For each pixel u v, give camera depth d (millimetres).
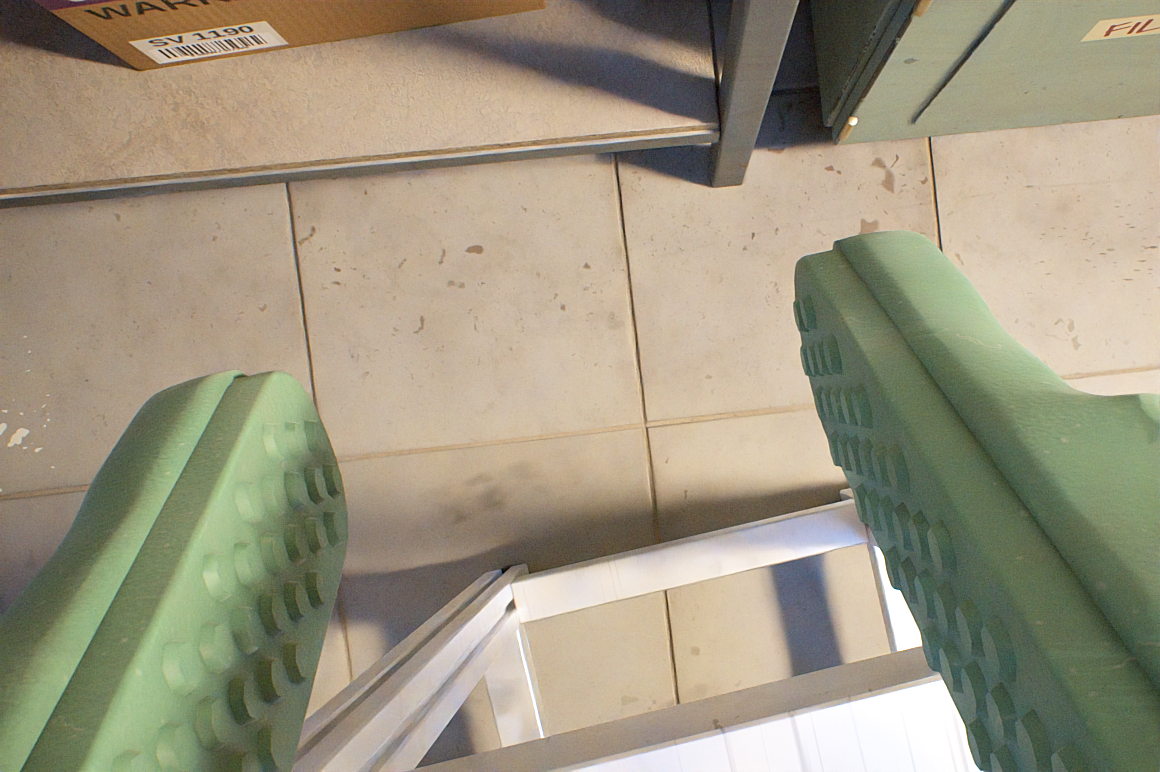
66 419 1028
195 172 825
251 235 1036
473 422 1058
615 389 1068
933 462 60
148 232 1029
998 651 51
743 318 1076
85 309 1026
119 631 58
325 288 1043
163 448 75
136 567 64
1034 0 665
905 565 70
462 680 684
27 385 1024
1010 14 685
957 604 60
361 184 1043
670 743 354
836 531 947
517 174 1055
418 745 560
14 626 59
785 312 1079
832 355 80
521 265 1057
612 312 1066
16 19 809
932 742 360
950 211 1090
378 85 831
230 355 1038
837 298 81
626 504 1072
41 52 811
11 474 1025
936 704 360
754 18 620
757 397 1079
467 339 1055
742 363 1077
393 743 542
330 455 95
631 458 1071
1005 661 51
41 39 811
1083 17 707
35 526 1028
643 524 1073
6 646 57
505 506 1062
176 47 784
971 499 57
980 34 726
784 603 1087
